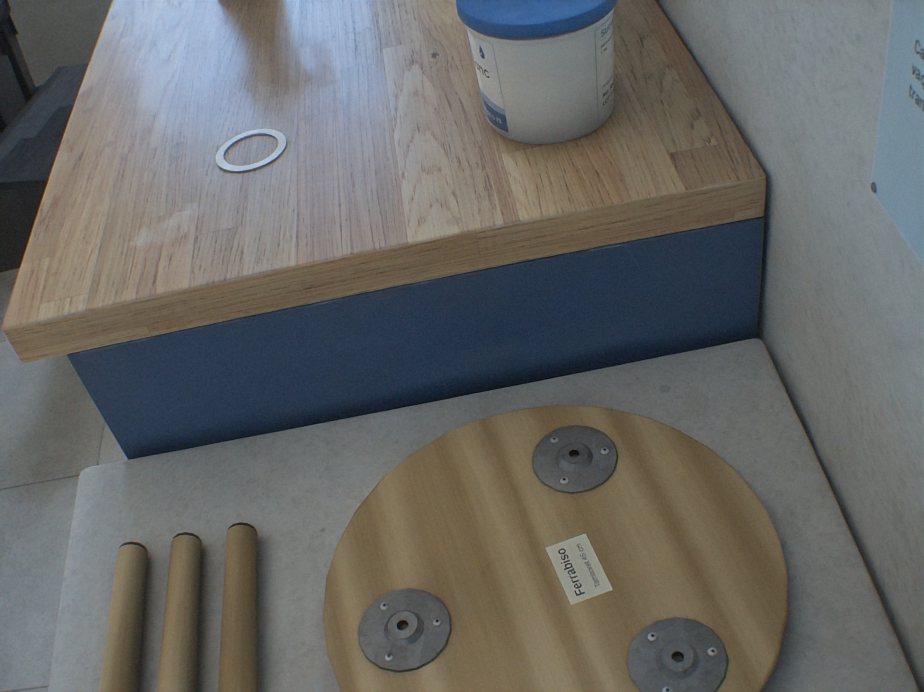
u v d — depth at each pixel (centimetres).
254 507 79.7
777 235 77.0
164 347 78.4
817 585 67.6
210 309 76.4
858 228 60.4
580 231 75.9
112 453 188.7
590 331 83.3
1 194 221.4
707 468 72.9
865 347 63.1
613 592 66.9
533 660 64.2
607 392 83.0
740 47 75.9
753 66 73.9
